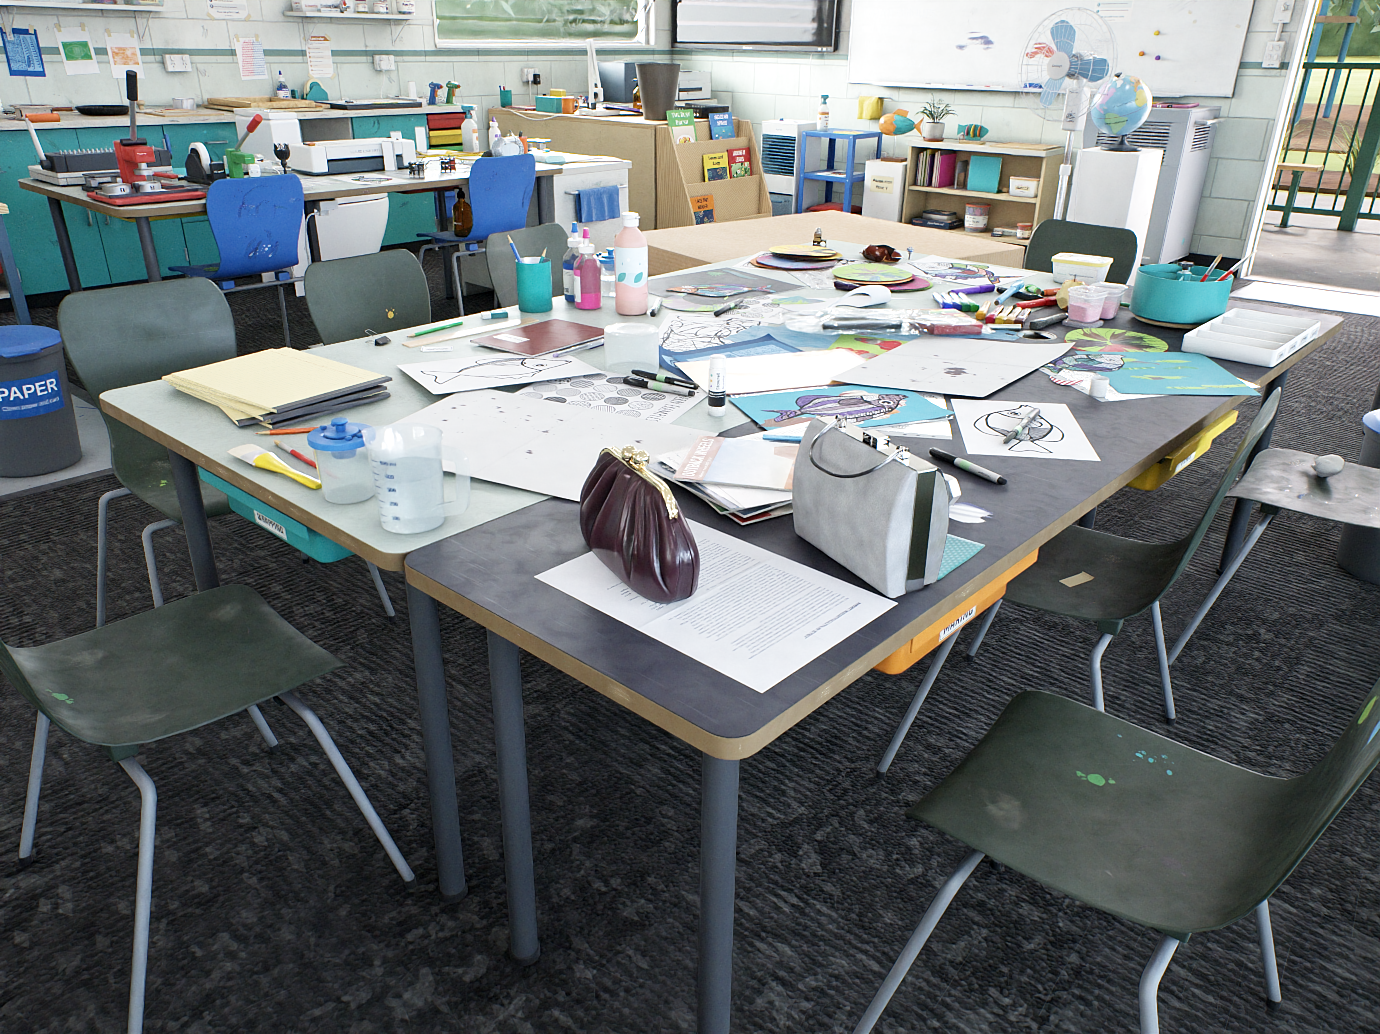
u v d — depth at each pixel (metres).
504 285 2.801
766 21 7.161
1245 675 2.186
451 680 2.130
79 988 1.453
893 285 2.571
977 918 1.577
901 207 6.696
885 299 2.373
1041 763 1.311
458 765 1.885
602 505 1.208
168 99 5.417
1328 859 1.706
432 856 1.679
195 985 1.456
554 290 2.954
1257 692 2.131
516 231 2.841
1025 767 1.303
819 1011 1.424
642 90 6.015
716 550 1.258
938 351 2.046
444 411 1.669
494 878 1.637
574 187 4.607
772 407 1.733
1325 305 5.162
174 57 5.353
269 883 1.626
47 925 1.552
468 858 1.676
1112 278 2.963
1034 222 6.142
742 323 2.243
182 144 5.020
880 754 1.928
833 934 1.544
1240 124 5.529
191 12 5.384
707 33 7.517
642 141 5.960
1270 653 2.266
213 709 1.387
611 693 1.015
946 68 6.477
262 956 1.500
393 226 5.962
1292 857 1.020
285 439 1.579
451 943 1.522
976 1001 1.444
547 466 1.482
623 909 1.582
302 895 1.604
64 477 3.051
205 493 2.028
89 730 1.319
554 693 2.092
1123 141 4.807
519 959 1.482
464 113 6.100
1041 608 1.653
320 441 1.331
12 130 4.521
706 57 7.678
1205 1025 1.419
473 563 1.221
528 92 7.024
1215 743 1.976
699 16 7.519
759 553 1.252
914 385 1.839
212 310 2.265
